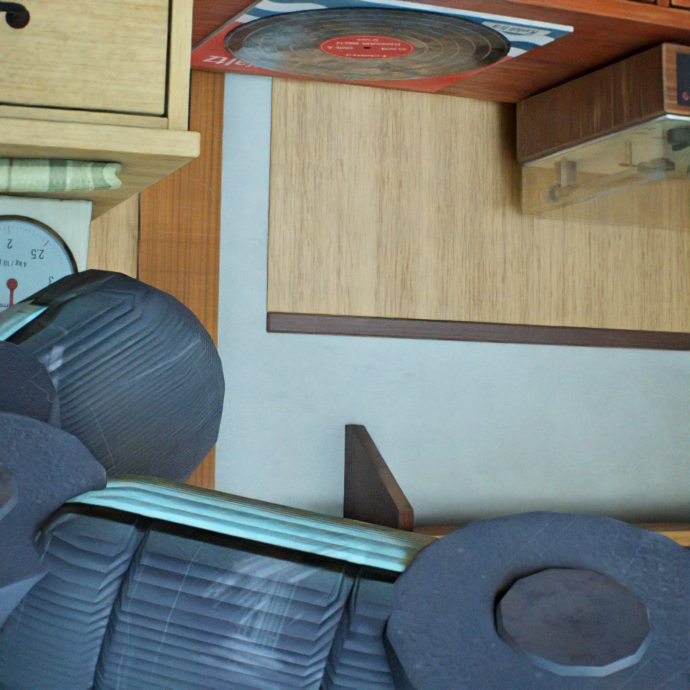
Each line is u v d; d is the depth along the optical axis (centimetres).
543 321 200.9
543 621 9.4
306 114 191.4
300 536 10.2
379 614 9.5
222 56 169.9
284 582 9.7
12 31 129.8
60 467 10.7
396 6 149.3
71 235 156.3
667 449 206.5
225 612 9.5
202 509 10.4
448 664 9.1
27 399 13.9
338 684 9.2
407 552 10.1
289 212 189.8
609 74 167.6
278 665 9.3
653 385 206.4
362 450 185.2
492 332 198.1
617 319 204.8
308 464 188.9
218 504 10.5
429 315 195.4
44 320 15.2
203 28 160.4
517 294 199.8
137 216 180.4
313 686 9.3
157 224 180.1
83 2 132.1
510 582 9.7
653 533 10.2
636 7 153.1
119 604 9.6
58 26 131.2
